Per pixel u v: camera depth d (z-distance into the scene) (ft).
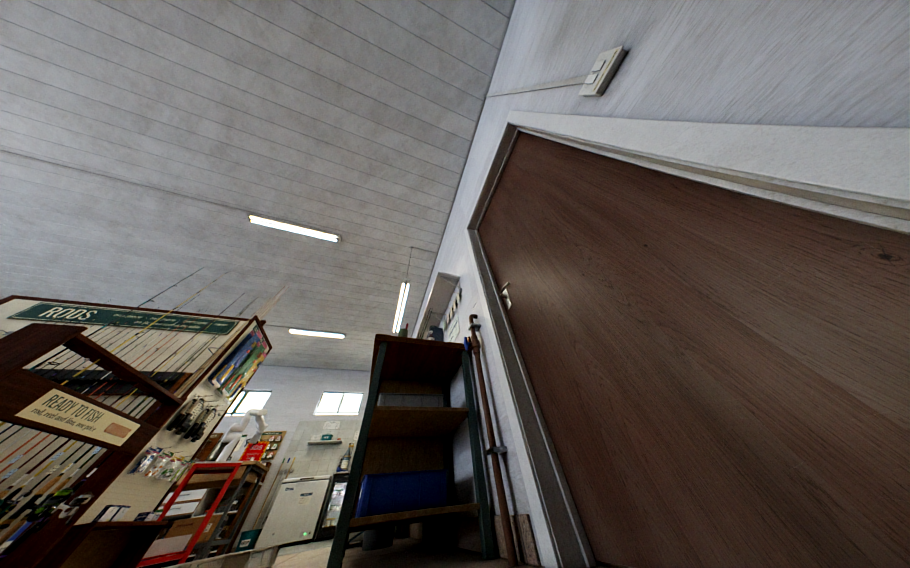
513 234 4.509
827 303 1.156
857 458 1.039
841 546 1.047
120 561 5.329
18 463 5.013
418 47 6.951
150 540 5.593
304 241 11.234
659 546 1.581
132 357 6.758
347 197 9.876
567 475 2.329
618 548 1.805
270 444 15.721
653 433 1.699
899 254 1.037
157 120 7.736
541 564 2.075
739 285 1.427
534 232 3.764
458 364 5.045
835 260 1.161
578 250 2.732
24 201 9.225
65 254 10.846
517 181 4.812
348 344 18.158
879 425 1.010
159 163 8.566
